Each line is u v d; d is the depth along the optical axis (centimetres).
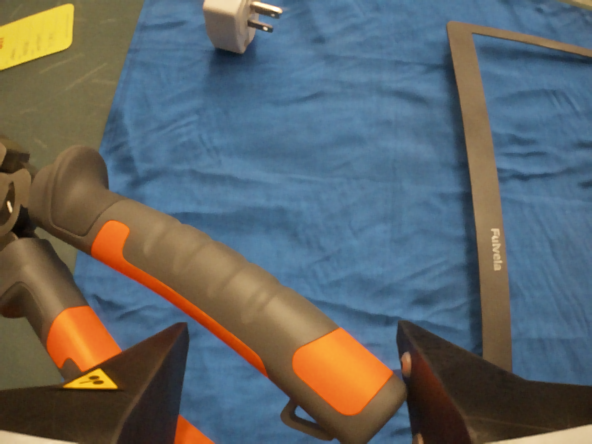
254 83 32.6
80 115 32.2
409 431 26.5
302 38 33.7
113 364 9.5
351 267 29.2
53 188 13.3
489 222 28.2
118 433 7.0
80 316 13.7
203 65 33.1
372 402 10.3
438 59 33.3
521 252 29.4
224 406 27.0
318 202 30.3
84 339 13.2
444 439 8.1
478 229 28.0
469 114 30.1
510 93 32.6
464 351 10.1
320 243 29.6
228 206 30.2
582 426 6.7
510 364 25.9
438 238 29.7
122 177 30.8
